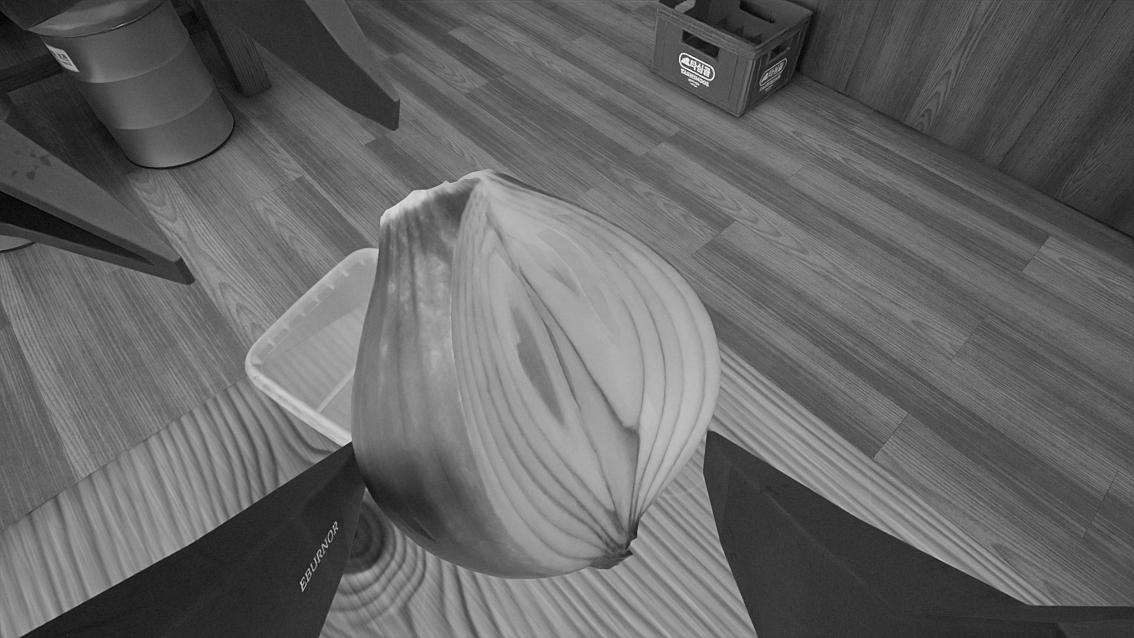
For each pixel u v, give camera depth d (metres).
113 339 1.361
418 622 0.372
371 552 0.397
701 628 0.370
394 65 2.030
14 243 1.515
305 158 1.740
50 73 1.743
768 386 0.472
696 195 1.646
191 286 1.454
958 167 1.717
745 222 1.584
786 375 1.305
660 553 0.397
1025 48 1.486
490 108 1.884
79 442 1.210
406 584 0.385
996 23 1.503
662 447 0.122
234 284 1.457
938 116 1.734
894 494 0.420
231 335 1.368
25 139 0.099
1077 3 1.364
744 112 1.848
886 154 1.751
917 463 1.184
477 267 0.102
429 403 0.089
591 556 0.112
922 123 1.780
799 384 1.291
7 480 1.161
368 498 0.419
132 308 1.414
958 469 1.176
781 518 0.092
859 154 1.751
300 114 1.867
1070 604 1.029
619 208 1.615
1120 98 1.401
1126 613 0.055
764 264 1.496
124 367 1.316
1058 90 1.483
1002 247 1.531
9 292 1.443
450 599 0.380
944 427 1.230
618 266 0.114
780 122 1.841
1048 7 1.407
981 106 1.635
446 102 1.903
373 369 0.098
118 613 0.068
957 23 1.567
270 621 0.085
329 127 1.827
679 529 0.406
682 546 0.399
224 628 0.075
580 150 1.760
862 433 1.223
